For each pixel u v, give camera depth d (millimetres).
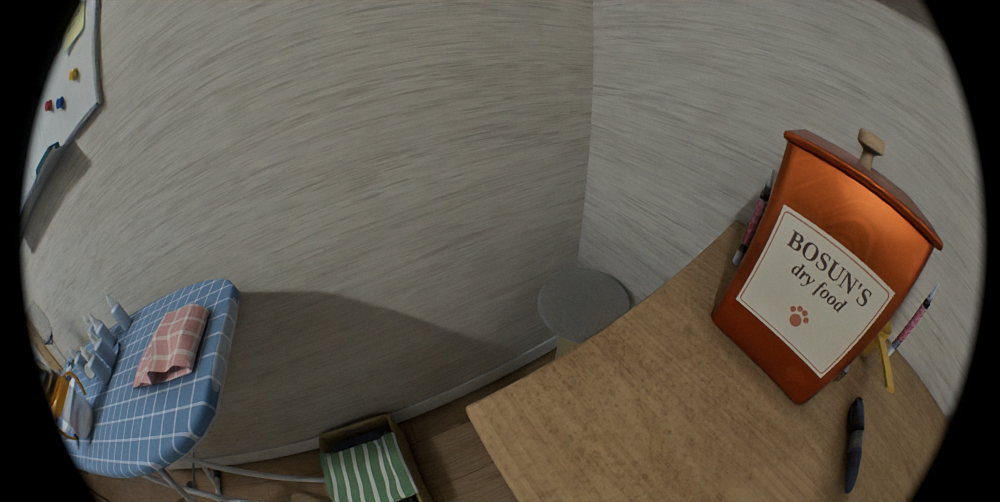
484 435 170
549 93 532
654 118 466
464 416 915
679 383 183
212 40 177
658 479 124
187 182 250
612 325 242
